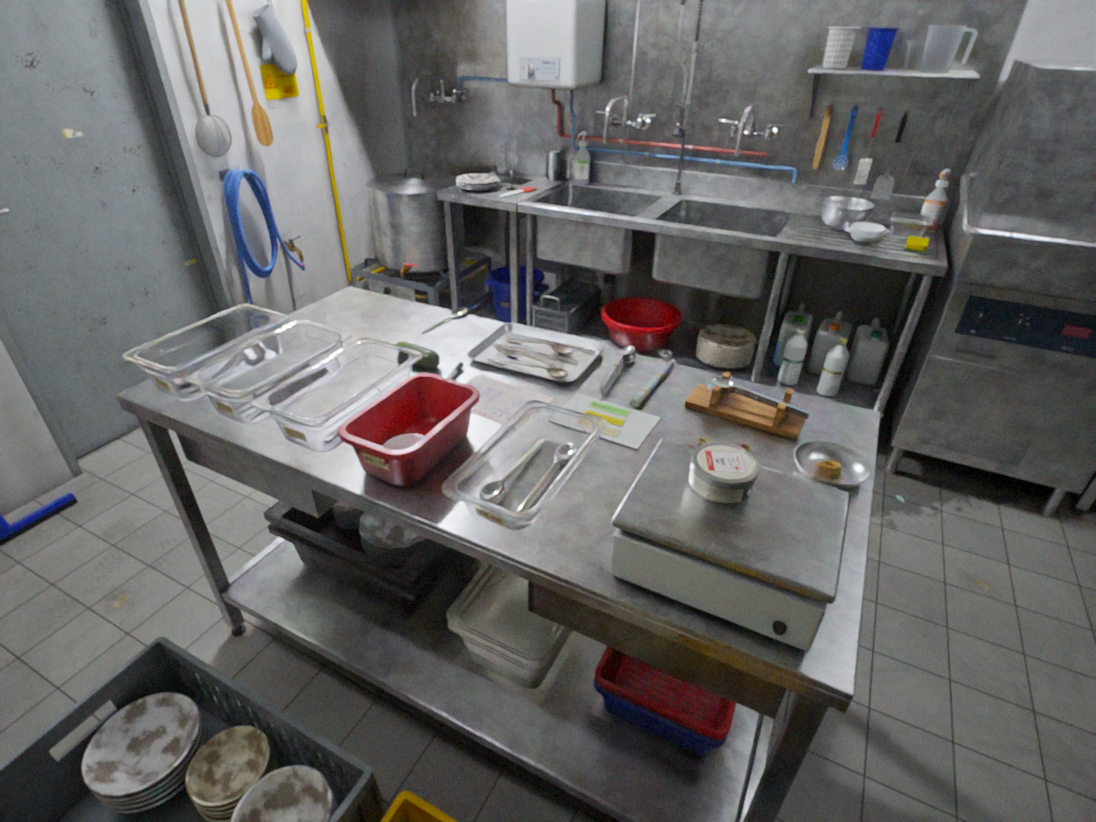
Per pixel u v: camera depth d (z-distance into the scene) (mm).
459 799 1434
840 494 901
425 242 3202
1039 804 1436
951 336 2113
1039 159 1774
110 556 2069
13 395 2156
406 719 1597
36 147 2116
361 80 3181
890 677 1713
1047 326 1967
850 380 2711
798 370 2655
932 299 2433
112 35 2230
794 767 903
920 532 2205
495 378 1424
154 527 2189
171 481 1472
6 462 2191
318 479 1112
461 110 3351
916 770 1500
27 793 1047
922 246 2245
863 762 1515
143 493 2344
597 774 1295
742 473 870
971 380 2151
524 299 3394
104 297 2442
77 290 2348
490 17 3033
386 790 1450
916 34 2314
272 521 1685
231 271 2798
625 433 1232
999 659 1765
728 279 2557
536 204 2776
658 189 3032
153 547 2106
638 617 879
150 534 2159
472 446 1196
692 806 1244
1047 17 2131
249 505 2292
